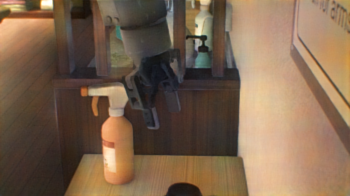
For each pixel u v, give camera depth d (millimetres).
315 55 445
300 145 551
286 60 646
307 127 516
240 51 1384
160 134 1430
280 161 685
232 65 1543
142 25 779
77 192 1112
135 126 1426
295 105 582
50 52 5222
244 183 1141
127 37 783
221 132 1418
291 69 610
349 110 343
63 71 1396
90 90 1073
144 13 758
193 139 1430
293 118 594
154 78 804
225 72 1412
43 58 5016
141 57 785
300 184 549
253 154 1027
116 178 1133
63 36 1361
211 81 1356
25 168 2896
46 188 2687
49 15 6791
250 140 1090
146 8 756
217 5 1311
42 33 6018
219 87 1361
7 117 3607
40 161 2975
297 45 528
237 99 1382
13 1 6762
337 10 375
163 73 835
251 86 1080
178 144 1438
